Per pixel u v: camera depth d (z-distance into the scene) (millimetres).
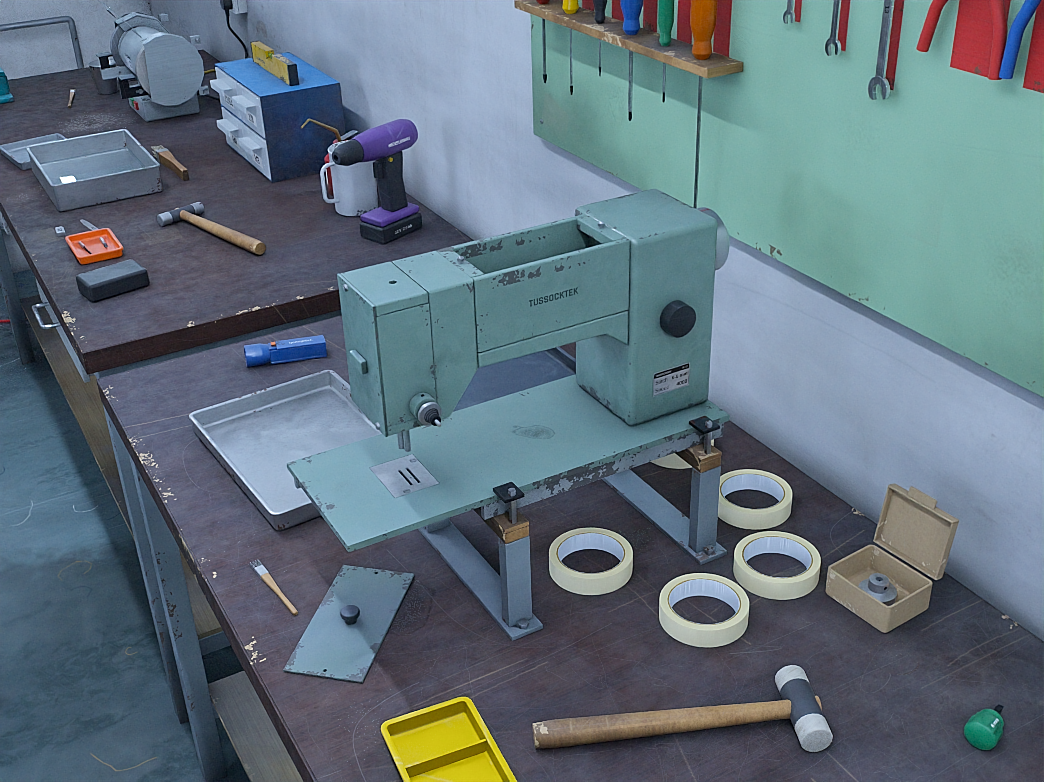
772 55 1438
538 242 1317
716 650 1309
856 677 1267
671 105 1644
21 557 2905
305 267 2234
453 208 2417
